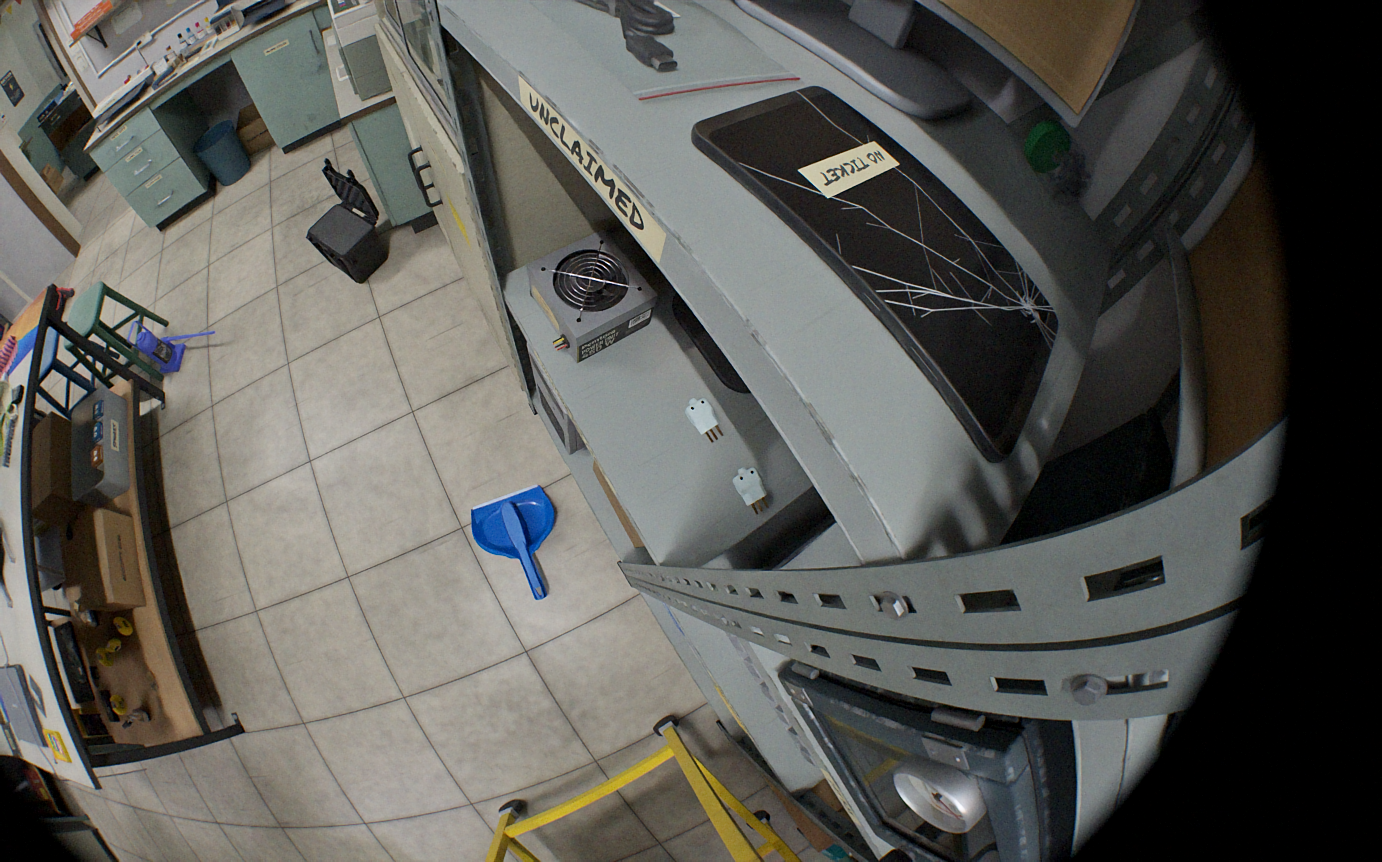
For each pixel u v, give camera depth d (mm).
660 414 655
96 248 1858
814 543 360
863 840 236
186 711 635
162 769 566
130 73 1370
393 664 977
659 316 735
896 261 157
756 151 187
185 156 1634
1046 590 51
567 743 876
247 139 1990
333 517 1181
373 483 1237
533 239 764
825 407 138
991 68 251
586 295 651
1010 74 234
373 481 1240
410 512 1199
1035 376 129
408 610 1060
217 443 1277
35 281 1622
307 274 1622
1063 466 201
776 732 521
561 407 856
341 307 1541
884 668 127
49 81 2010
